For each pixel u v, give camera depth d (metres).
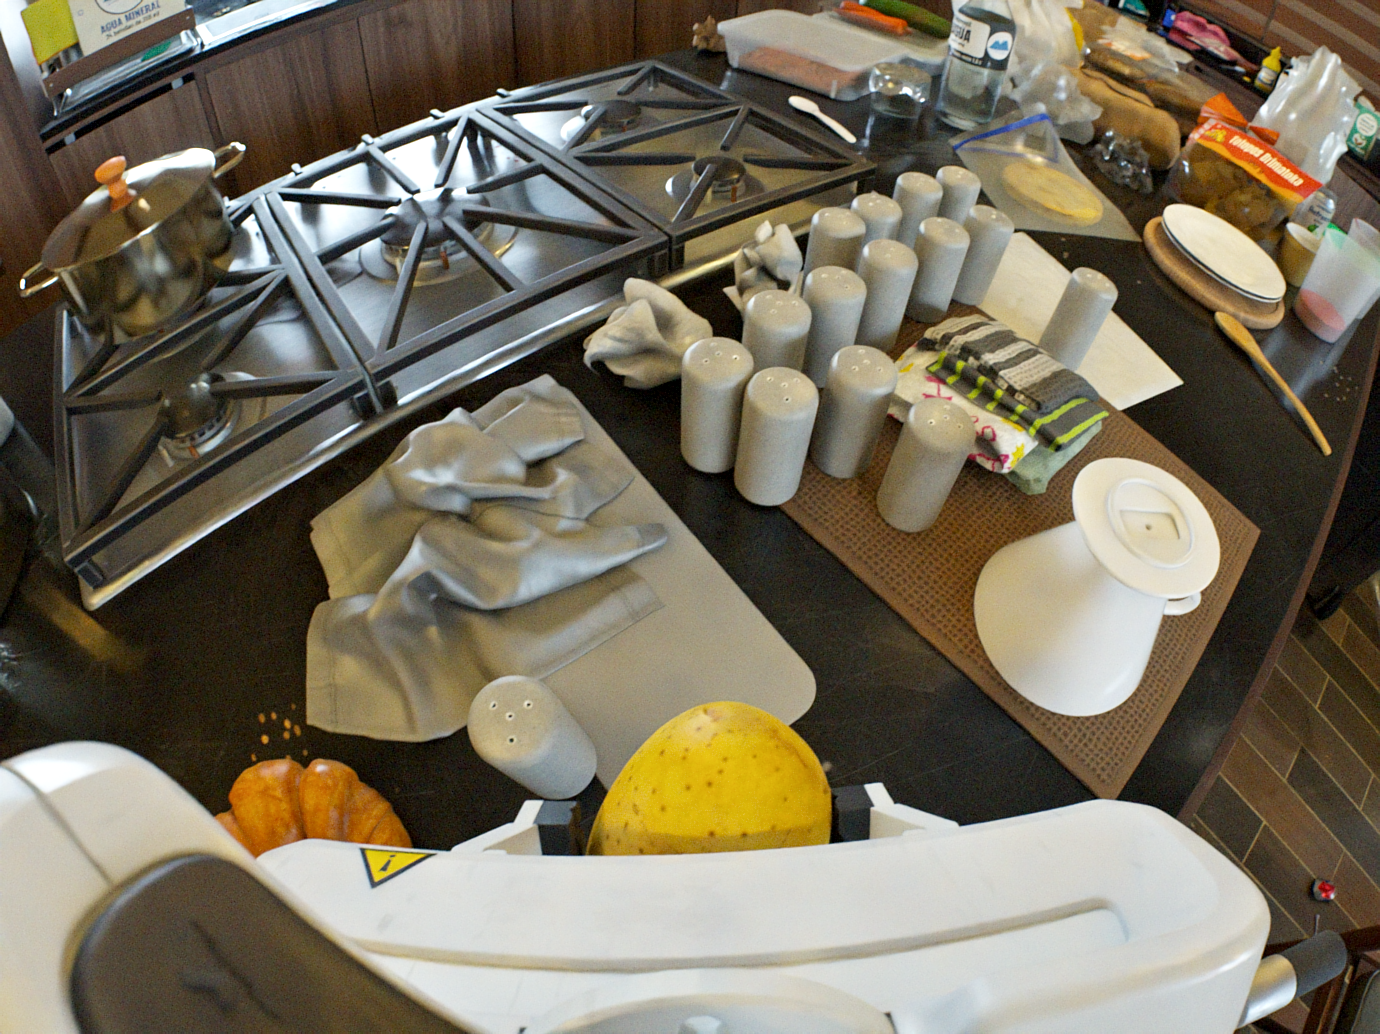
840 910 0.113
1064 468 0.549
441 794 0.379
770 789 0.161
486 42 1.886
